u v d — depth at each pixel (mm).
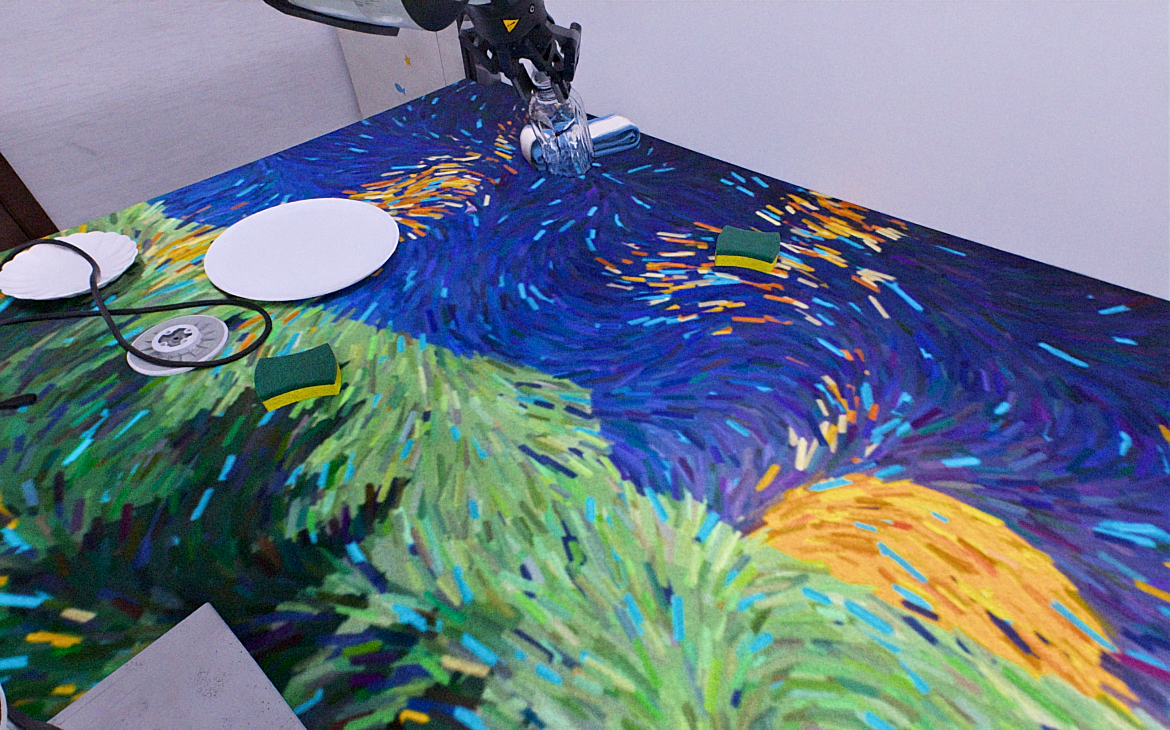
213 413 775
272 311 907
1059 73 817
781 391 776
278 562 635
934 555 624
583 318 882
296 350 849
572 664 558
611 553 630
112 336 876
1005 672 552
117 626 599
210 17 1747
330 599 607
